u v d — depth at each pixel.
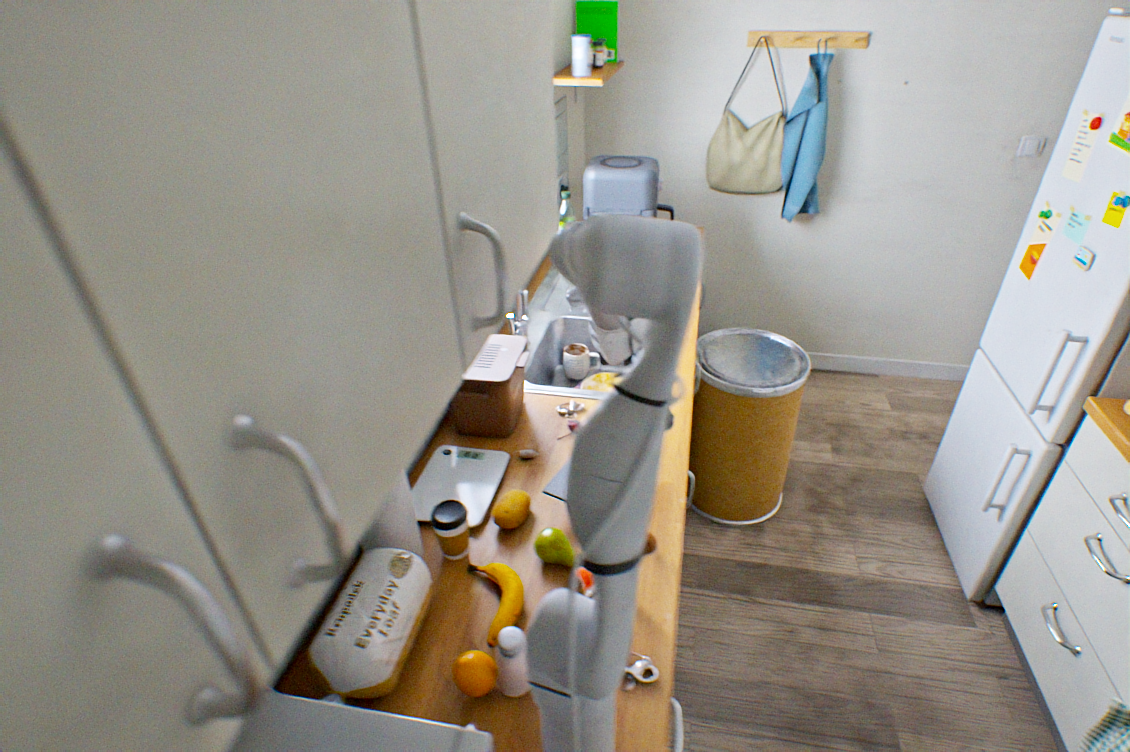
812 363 3.319
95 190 0.262
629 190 2.269
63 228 0.251
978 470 2.052
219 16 0.319
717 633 1.993
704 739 1.716
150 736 0.316
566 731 0.697
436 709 0.895
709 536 2.338
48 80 0.240
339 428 0.466
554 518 1.211
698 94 2.719
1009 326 1.935
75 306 0.258
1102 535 1.493
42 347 0.247
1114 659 1.417
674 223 0.540
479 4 0.664
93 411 0.270
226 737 0.373
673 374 0.558
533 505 1.241
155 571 0.279
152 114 0.286
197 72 0.309
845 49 2.534
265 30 0.353
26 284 0.239
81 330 0.262
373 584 0.933
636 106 2.789
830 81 2.605
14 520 0.242
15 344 0.237
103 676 0.287
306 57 0.390
